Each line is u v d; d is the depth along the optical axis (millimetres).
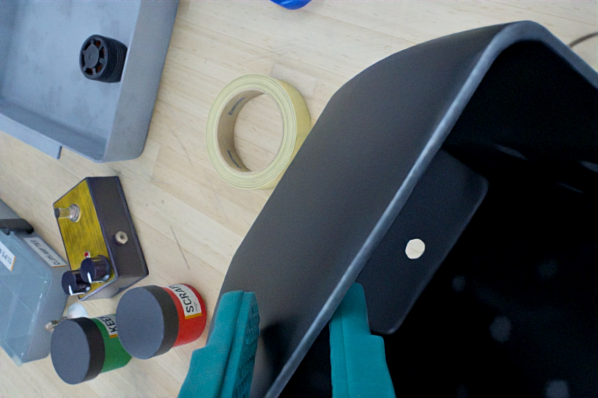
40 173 734
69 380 593
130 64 567
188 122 591
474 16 430
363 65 481
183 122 595
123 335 547
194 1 589
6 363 772
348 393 140
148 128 620
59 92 708
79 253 621
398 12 464
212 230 571
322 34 503
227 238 561
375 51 475
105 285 598
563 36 396
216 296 568
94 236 608
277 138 529
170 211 604
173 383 599
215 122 539
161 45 594
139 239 630
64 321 599
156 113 618
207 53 578
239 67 555
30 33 744
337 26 495
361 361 151
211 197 573
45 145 639
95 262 581
